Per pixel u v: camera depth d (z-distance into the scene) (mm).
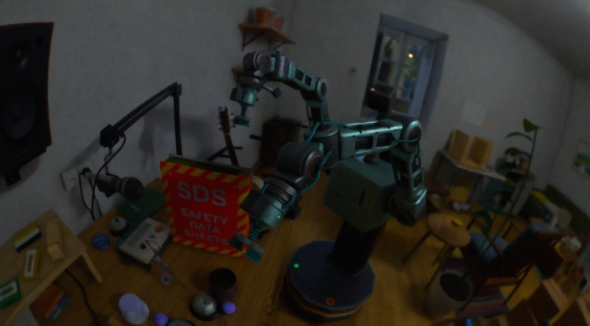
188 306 433
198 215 579
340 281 1125
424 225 2166
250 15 1514
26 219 256
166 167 520
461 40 2188
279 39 1962
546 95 1984
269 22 1439
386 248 1776
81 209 510
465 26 2099
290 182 354
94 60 469
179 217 584
